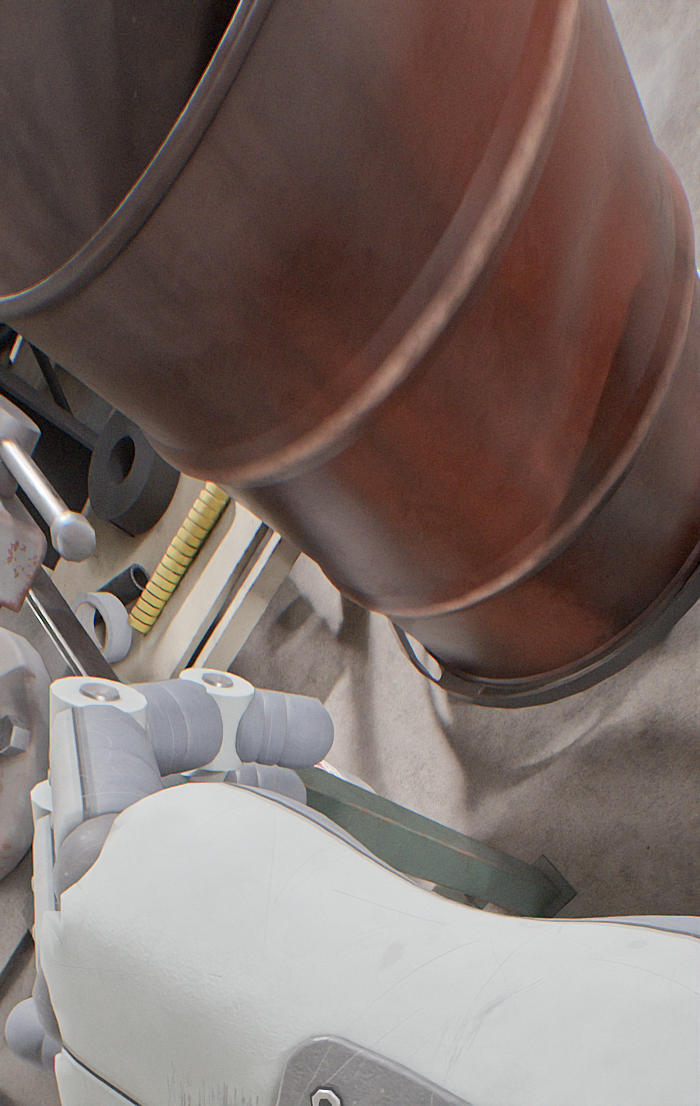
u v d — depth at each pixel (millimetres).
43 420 1570
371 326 587
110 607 1407
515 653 1015
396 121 497
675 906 1054
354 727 1368
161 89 749
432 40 481
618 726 1097
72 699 107
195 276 532
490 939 69
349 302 568
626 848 1092
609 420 750
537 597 905
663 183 700
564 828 1145
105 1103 93
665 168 733
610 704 1103
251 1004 72
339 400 629
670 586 968
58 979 86
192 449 708
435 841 874
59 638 431
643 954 64
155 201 480
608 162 620
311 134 482
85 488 1701
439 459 705
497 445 710
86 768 92
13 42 675
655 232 689
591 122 586
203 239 512
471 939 69
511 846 1195
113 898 77
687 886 1045
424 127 507
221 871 73
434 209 543
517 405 687
